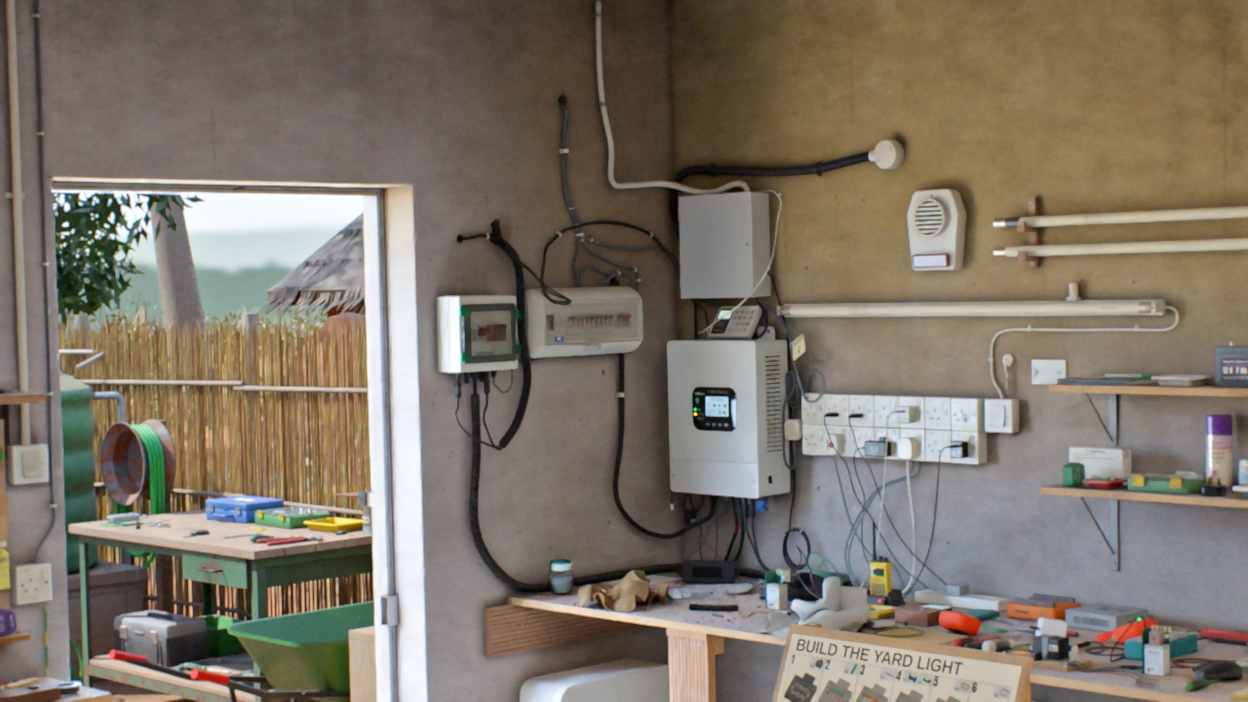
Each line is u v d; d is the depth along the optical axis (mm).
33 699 4255
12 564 4533
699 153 5957
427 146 5368
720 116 5888
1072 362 5057
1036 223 5061
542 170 5662
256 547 7567
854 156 5500
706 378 5753
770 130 5751
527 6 5614
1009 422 5160
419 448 5361
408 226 5356
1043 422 5127
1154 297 4882
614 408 5872
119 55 4711
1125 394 4953
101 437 9696
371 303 5467
